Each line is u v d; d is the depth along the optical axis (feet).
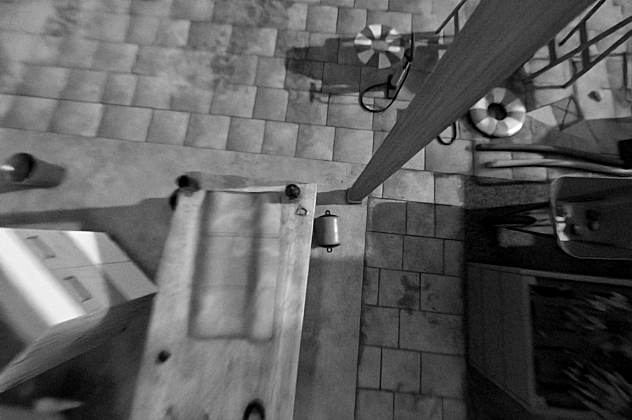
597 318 3.564
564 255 6.193
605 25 7.623
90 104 6.938
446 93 1.724
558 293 4.716
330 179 6.549
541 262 6.154
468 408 5.499
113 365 5.616
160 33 7.434
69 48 7.302
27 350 3.298
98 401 5.469
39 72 7.131
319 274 6.056
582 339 4.344
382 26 7.526
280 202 3.839
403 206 6.417
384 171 3.609
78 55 7.256
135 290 5.103
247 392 3.338
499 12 1.196
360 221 6.329
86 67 7.177
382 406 5.493
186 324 3.504
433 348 5.740
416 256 6.162
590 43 5.694
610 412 3.350
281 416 3.284
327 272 6.067
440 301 5.951
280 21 7.557
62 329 3.608
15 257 3.756
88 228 6.237
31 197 6.387
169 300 3.567
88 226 6.247
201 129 6.811
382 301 5.940
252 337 3.322
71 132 6.762
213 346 3.449
